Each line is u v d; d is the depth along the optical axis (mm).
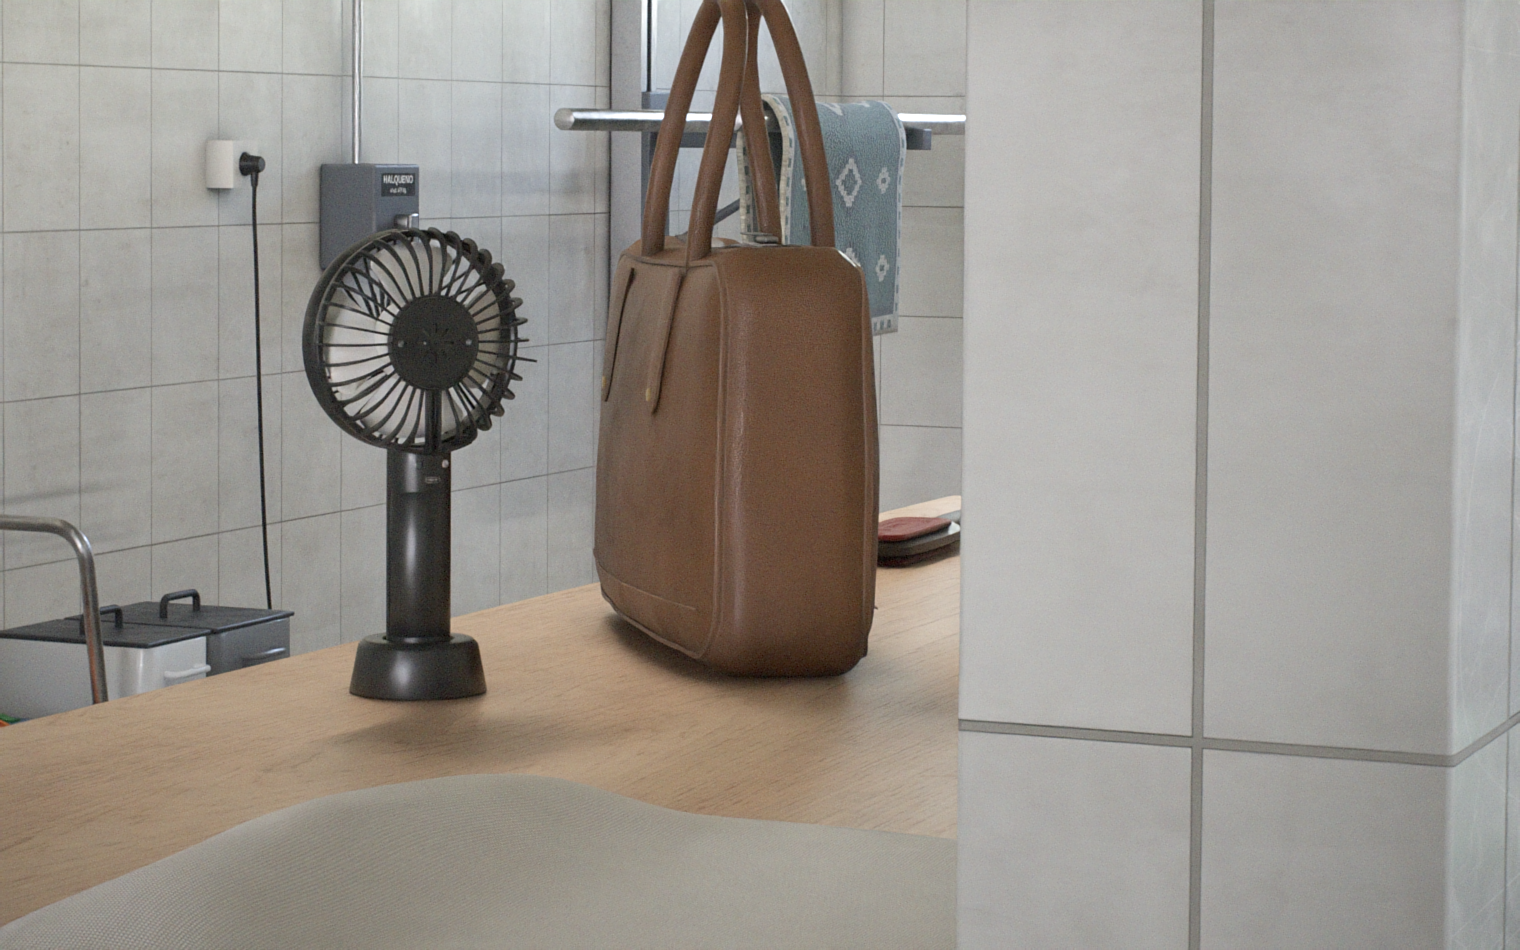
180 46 5833
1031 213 869
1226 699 856
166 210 5810
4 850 1337
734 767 1528
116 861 1319
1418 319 833
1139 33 857
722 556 1763
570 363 7155
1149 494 861
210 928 1122
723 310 1765
